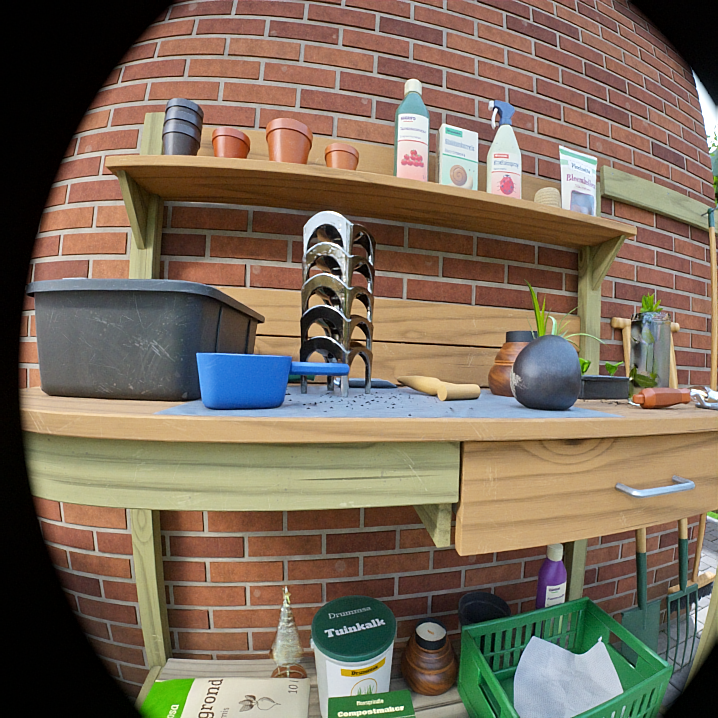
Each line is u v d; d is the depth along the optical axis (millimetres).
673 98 1211
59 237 763
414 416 394
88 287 369
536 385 481
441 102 986
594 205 976
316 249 576
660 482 491
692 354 1245
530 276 1068
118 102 783
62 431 296
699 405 602
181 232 847
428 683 780
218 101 852
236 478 360
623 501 474
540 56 1058
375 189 772
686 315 1232
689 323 1237
